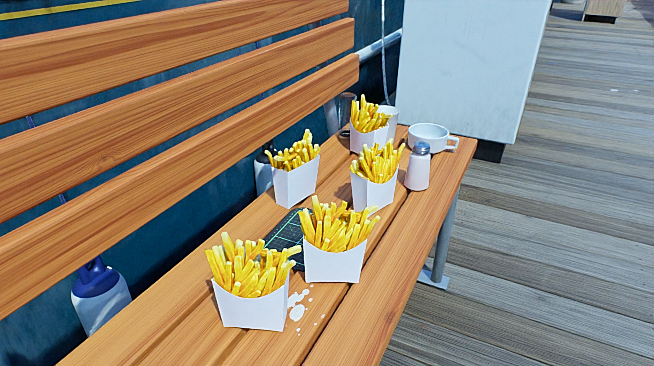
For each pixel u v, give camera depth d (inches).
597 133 97.03
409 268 29.65
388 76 132.13
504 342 46.70
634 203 71.50
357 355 23.46
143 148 25.51
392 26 124.52
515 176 79.13
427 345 46.22
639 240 62.76
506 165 82.91
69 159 21.43
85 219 22.12
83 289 45.21
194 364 22.87
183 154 27.52
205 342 24.10
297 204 37.12
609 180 78.25
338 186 39.23
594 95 120.48
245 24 32.69
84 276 45.07
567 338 47.26
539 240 62.46
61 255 21.36
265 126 35.54
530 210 69.33
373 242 32.48
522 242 62.01
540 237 63.14
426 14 75.76
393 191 36.28
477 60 75.44
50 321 46.03
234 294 23.13
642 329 48.48
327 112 49.84
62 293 46.55
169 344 23.96
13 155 19.00
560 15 243.91
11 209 19.47
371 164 33.70
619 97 119.21
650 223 66.55
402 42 79.87
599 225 65.92
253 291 23.14
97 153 22.79
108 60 23.01
